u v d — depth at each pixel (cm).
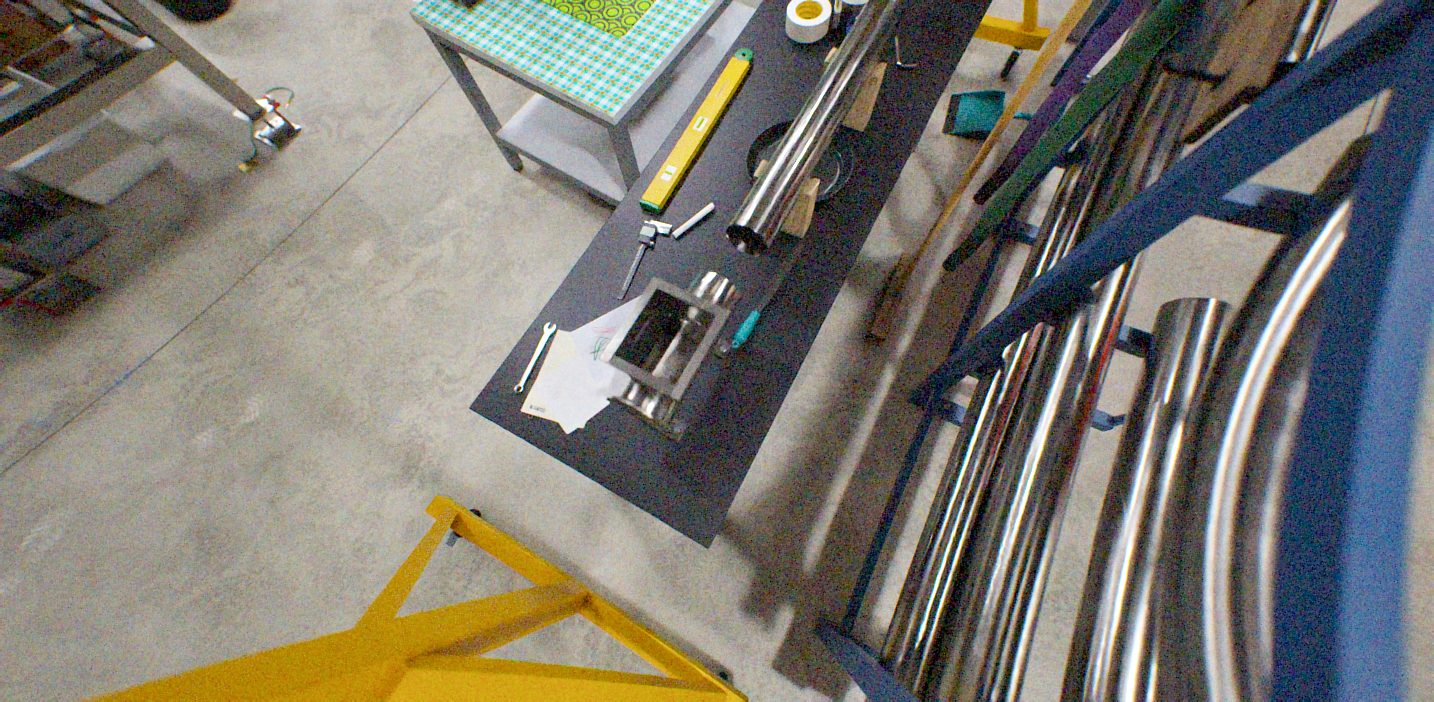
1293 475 40.9
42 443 201.3
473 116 255.8
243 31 284.4
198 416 201.8
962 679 80.3
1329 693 33.8
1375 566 35.6
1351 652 34.0
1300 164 213.7
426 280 220.1
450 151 247.8
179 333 216.8
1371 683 33.5
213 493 189.9
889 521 146.0
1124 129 167.2
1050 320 112.8
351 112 260.4
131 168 244.0
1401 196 46.0
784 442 183.3
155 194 244.6
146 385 208.0
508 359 115.2
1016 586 83.2
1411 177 46.3
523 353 115.5
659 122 215.9
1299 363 63.6
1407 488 37.2
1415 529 164.9
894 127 134.2
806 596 163.9
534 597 118.1
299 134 256.1
